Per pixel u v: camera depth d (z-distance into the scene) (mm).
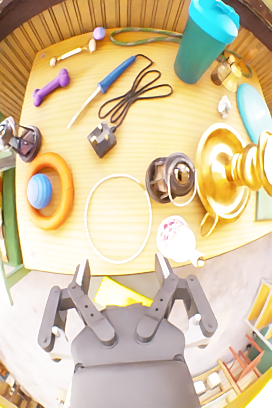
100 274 293
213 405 510
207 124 304
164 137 297
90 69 285
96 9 236
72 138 286
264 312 803
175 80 298
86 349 64
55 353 59
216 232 308
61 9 191
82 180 288
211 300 1010
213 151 288
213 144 287
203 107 303
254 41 229
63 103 282
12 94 434
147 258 299
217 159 281
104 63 286
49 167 283
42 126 280
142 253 298
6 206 456
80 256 290
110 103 289
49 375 917
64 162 268
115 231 294
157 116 296
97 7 229
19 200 278
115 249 294
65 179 261
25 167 278
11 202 464
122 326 83
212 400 537
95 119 288
